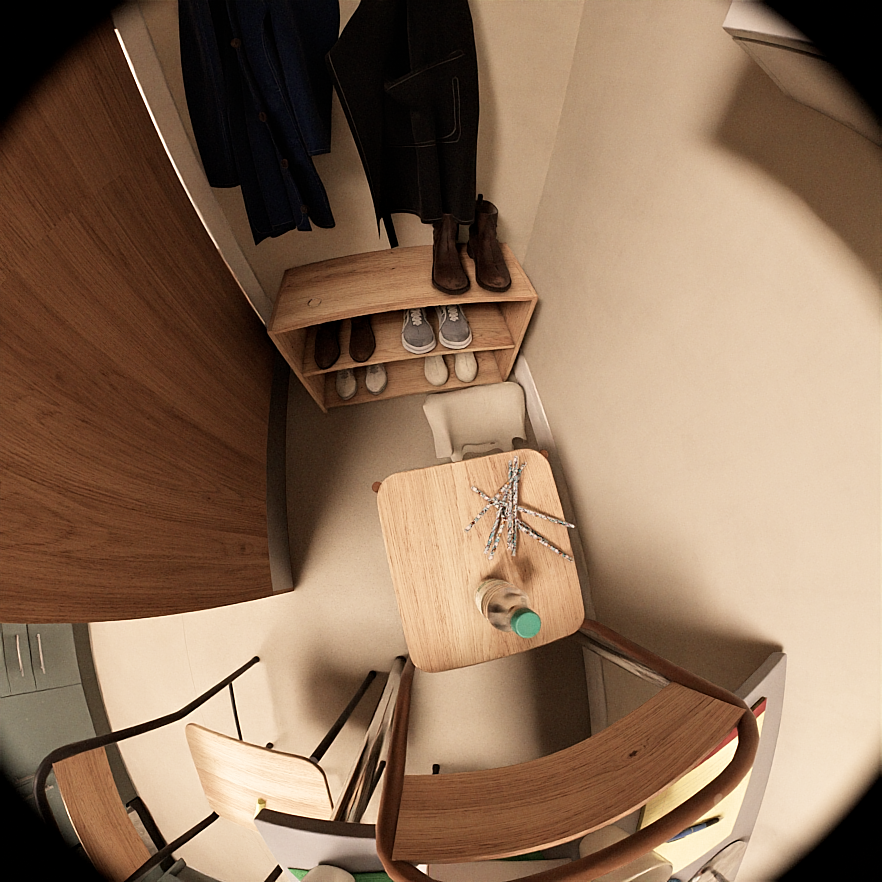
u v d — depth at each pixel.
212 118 0.197
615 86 0.199
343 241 0.698
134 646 0.632
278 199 0.440
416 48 0.192
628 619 0.556
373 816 0.473
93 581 0.184
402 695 0.323
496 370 1.105
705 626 0.317
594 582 0.730
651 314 0.408
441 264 0.648
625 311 0.475
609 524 0.650
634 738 0.154
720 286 0.249
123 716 0.437
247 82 0.160
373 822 0.457
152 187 0.256
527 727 0.657
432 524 0.488
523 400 1.009
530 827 0.089
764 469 0.234
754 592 0.231
